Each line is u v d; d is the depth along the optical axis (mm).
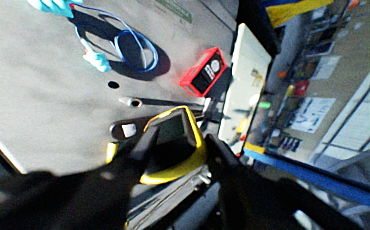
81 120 196
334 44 4367
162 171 58
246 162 5889
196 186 681
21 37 131
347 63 4290
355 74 4225
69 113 182
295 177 6129
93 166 236
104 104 211
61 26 148
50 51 148
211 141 74
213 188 3038
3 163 200
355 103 4534
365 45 3937
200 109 429
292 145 6052
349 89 4404
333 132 5143
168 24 240
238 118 795
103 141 232
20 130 154
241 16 476
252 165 3959
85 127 203
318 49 4528
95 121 210
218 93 479
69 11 135
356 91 4297
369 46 3889
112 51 192
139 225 396
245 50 531
